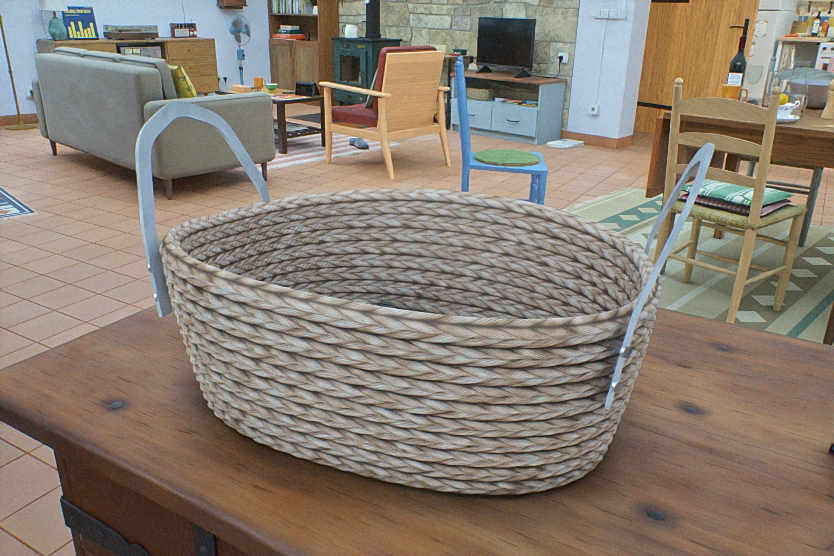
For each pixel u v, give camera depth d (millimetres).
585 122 6196
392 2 7398
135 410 681
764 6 7563
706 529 538
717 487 586
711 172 2499
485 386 504
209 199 4287
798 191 3537
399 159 5492
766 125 2307
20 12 6481
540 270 750
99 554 792
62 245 3442
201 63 7471
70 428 649
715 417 687
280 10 8291
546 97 6043
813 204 3512
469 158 3196
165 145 4088
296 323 524
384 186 4669
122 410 681
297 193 4458
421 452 544
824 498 576
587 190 4661
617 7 5717
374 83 4933
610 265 680
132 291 2916
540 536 527
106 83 4314
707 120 2820
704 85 6218
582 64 6067
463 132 3143
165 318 879
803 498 575
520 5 6338
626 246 659
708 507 562
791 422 681
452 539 522
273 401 576
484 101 6460
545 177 3159
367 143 5843
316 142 6080
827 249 3578
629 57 5785
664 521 547
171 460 608
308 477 589
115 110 4320
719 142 2437
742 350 822
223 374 601
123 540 744
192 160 4241
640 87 6749
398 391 519
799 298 2960
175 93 4225
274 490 573
